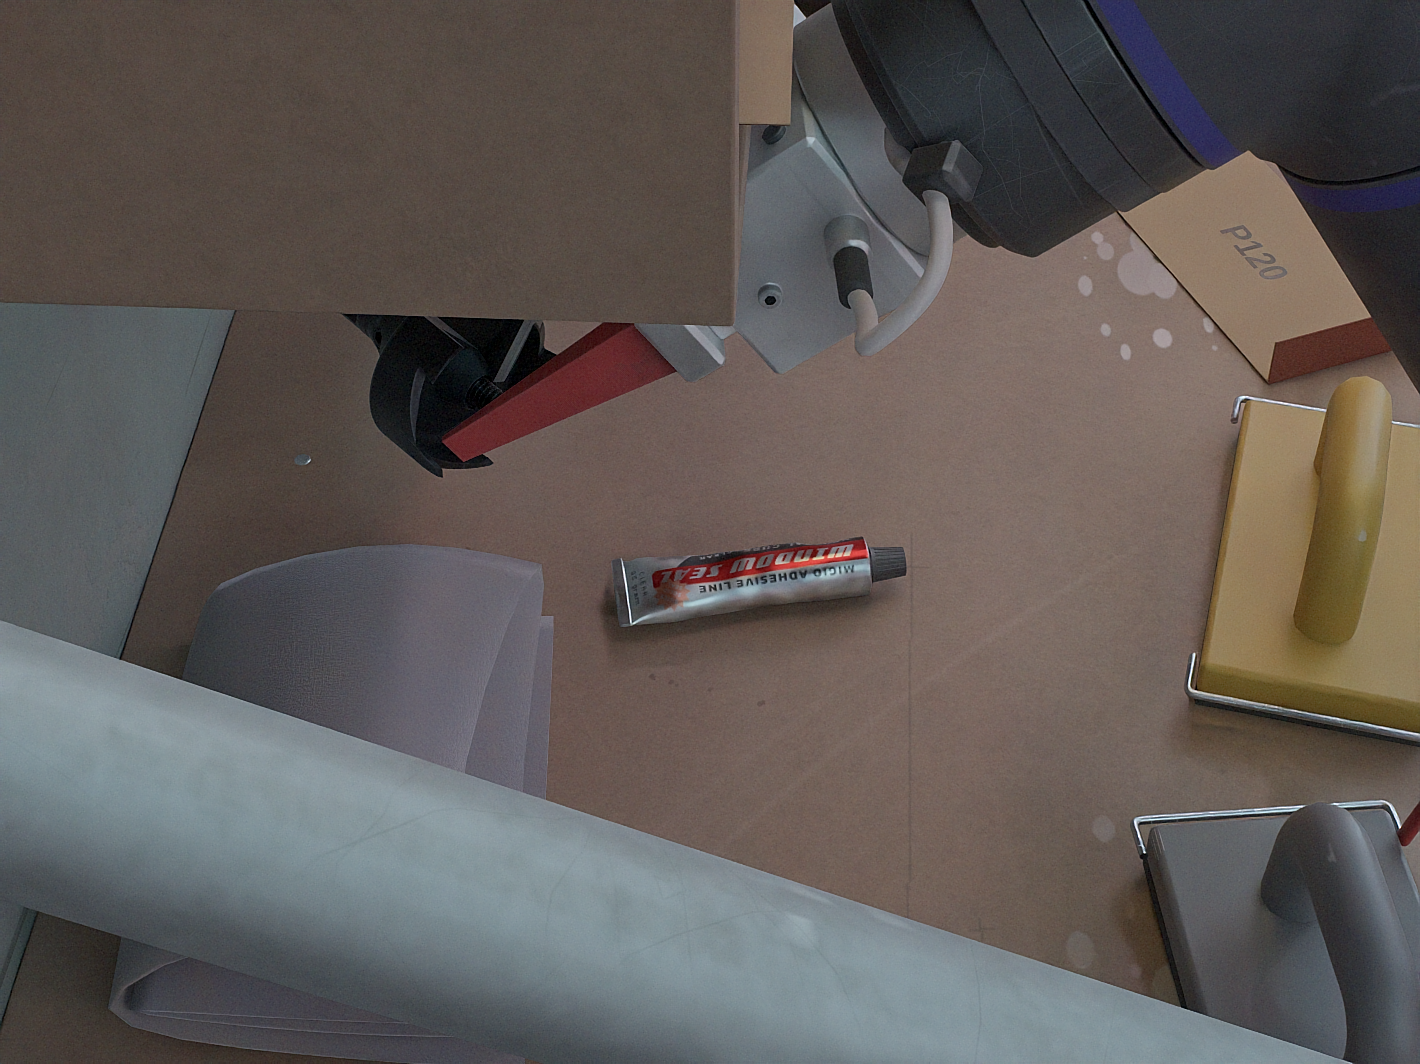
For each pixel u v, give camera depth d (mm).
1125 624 919
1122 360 1037
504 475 983
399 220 450
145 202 450
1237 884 798
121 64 429
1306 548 918
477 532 959
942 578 938
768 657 907
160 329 949
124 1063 775
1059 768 866
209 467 988
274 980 217
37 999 793
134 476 920
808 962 225
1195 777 863
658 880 223
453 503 971
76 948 809
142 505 933
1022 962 238
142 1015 768
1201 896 794
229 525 962
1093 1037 233
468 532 959
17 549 788
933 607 927
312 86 430
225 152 441
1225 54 524
